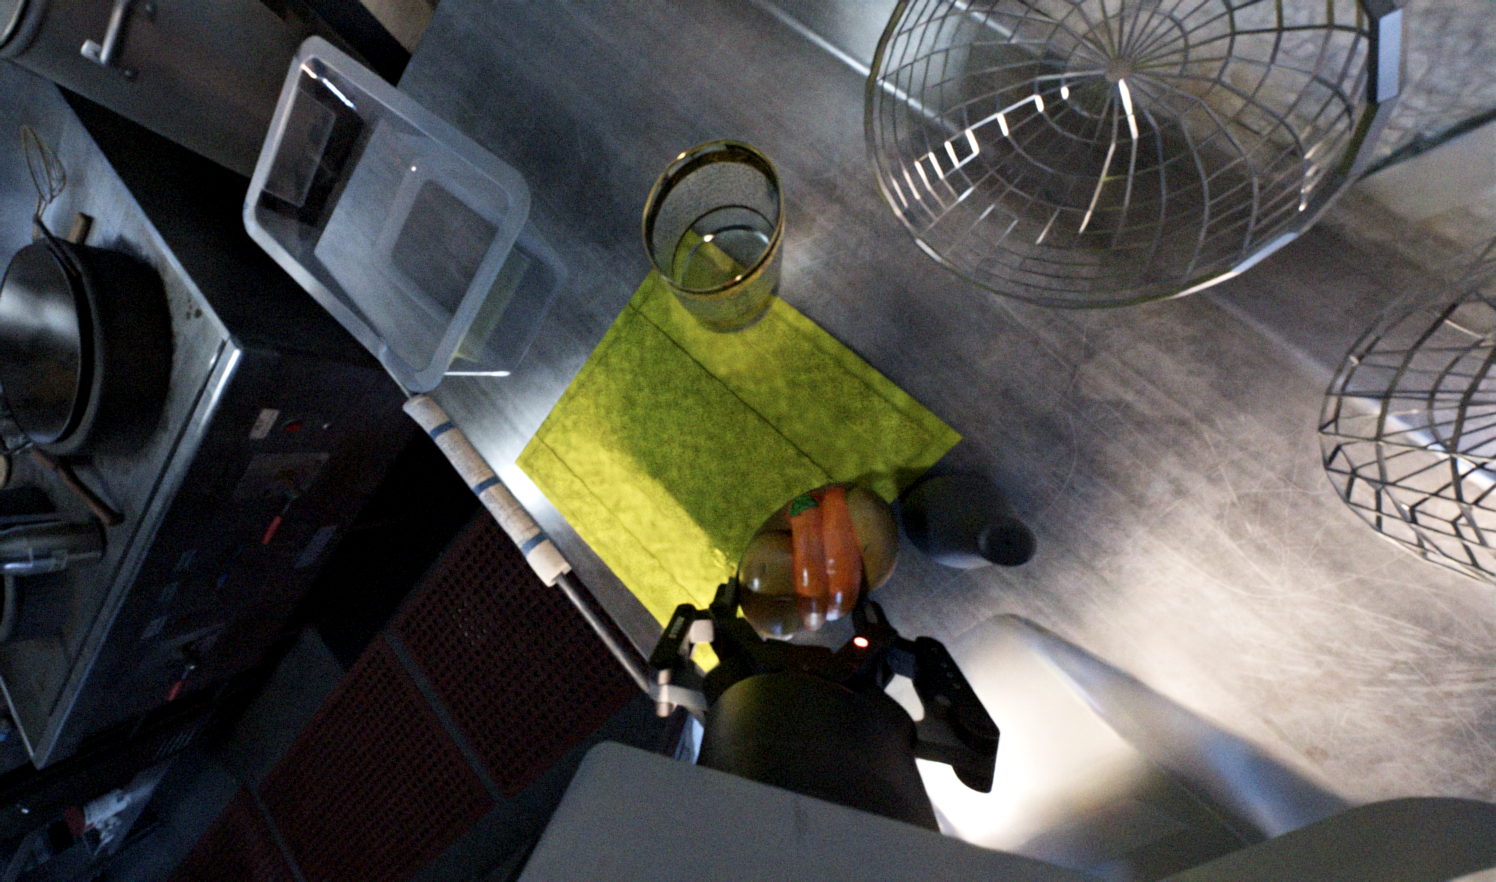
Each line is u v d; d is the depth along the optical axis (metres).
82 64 0.636
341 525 1.252
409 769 1.699
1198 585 0.217
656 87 0.304
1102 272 0.224
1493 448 0.173
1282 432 0.204
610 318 0.326
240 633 1.293
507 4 0.344
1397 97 0.082
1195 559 0.217
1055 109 0.196
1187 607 0.219
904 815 0.094
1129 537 0.226
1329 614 0.202
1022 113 0.209
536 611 1.444
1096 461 0.229
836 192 0.267
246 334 0.694
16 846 1.621
